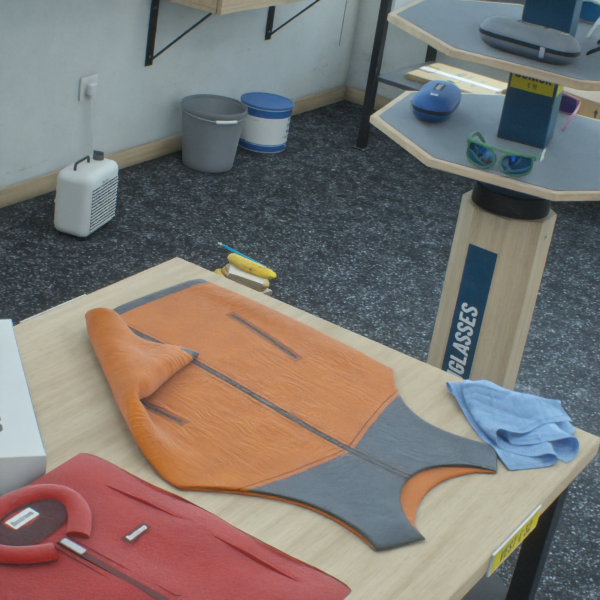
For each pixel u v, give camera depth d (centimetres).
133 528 118.2
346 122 547.2
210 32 472.9
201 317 185.0
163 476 147.0
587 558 278.2
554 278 423.1
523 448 165.3
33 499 118.7
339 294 385.9
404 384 177.1
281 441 157.5
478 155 193.2
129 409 152.6
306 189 464.3
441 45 187.9
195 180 456.0
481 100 229.5
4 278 361.9
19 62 391.3
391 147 524.7
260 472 150.5
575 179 195.7
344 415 165.6
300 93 545.8
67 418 156.0
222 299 191.0
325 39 546.7
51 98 410.8
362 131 512.9
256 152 493.6
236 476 148.9
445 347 224.8
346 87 575.7
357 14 562.3
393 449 159.7
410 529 144.1
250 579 114.6
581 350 375.5
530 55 186.9
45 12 392.6
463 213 218.0
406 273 408.0
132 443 153.2
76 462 126.3
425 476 155.7
